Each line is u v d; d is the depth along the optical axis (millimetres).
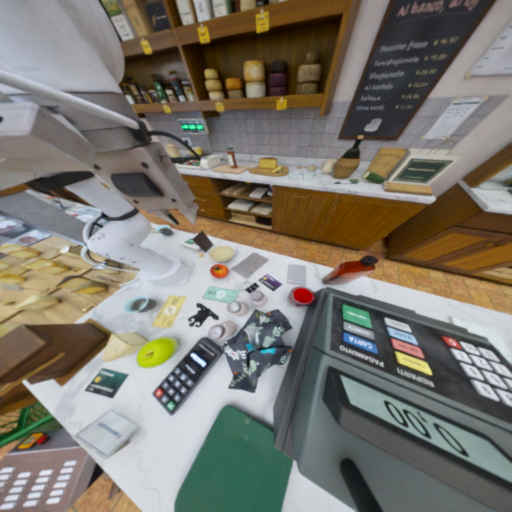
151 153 135
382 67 789
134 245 332
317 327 302
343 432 167
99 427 259
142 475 240
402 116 916
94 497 666
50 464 604
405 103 868
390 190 961
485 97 765
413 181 1019
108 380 325
